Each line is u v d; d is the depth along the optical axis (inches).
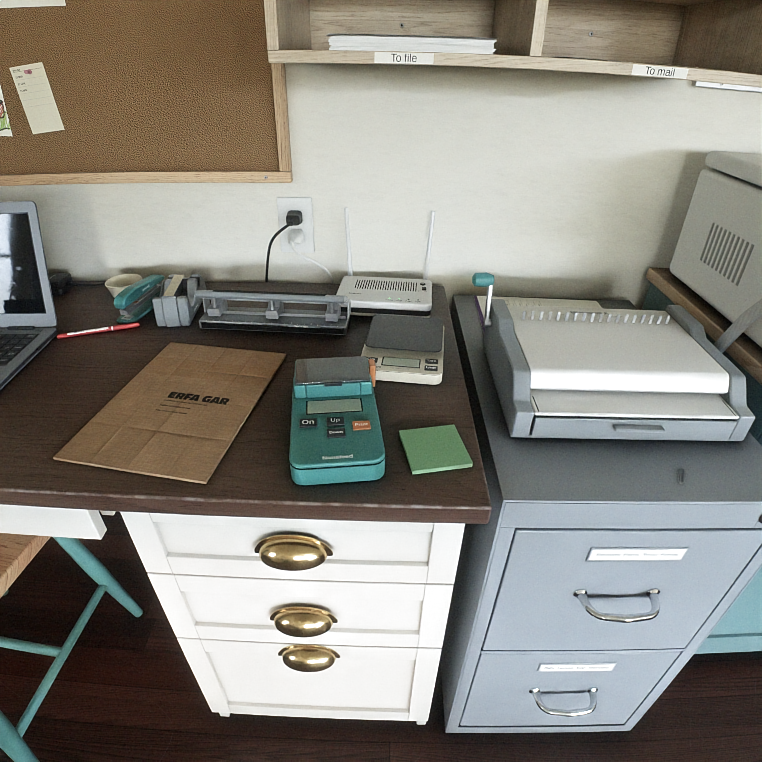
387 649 30.68
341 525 23.91
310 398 25.90
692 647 30.81
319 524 23.91
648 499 23.08
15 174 37.42
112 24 31.88
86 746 36.92
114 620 46.14
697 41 29.65
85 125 35.58
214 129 35.77
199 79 33.88
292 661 30.31
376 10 31.59
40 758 35.90
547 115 35.19
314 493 22.13
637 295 43.04
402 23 31.95
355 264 42.05
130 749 36.98
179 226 40.39
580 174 37.46
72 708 39.24
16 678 40.93
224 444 24.45
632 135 35.72
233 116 35.26
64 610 46.70
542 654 31.25
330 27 32.20
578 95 34.36
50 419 26.08
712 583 26.71
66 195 38.96
